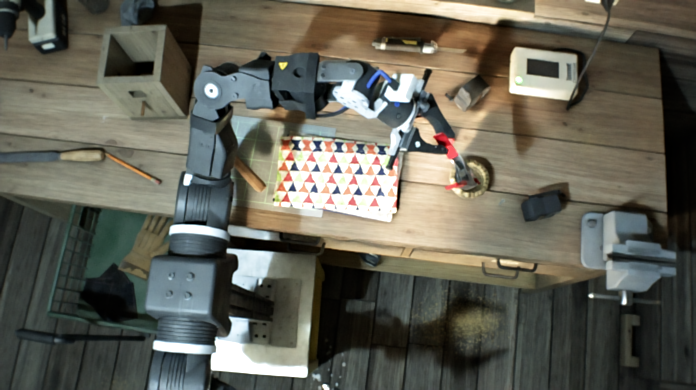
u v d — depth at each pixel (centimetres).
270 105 76.6
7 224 210.0
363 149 119.3
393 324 198.8
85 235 208.6
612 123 123.3
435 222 117.1
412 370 194.2
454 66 127.4
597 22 123.8
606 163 120.6
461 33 129.9
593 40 129.3
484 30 130.1
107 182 120.1
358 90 73.4
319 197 116.1
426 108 80.5
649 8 115.5
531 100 124.9
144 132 123.3
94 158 119.2
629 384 191.8
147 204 118.6
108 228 180.4
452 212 117.7
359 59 128.1
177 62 116.9
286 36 129.9
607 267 103.4
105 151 122.1
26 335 117.4
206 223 87.7
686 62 133.8
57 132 123.6
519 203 118.1
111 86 107.2
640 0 113.5
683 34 122.4
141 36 110.9
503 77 126.9
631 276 101.8
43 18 123.8
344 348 196.5
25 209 211.7
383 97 74.4
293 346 150.4
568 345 196.1
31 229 209.4
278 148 121.7
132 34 110.1
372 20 131.0
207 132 80.9
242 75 74.9
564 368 193.8
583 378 192.8
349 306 200.7
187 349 79.5
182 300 79.5
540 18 125.9
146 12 130.5
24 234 208.8
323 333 198.1
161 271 80.8
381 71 67.8
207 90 76.9
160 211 118.2
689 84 143.7
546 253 115.1
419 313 199.9
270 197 118.6
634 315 194.2
